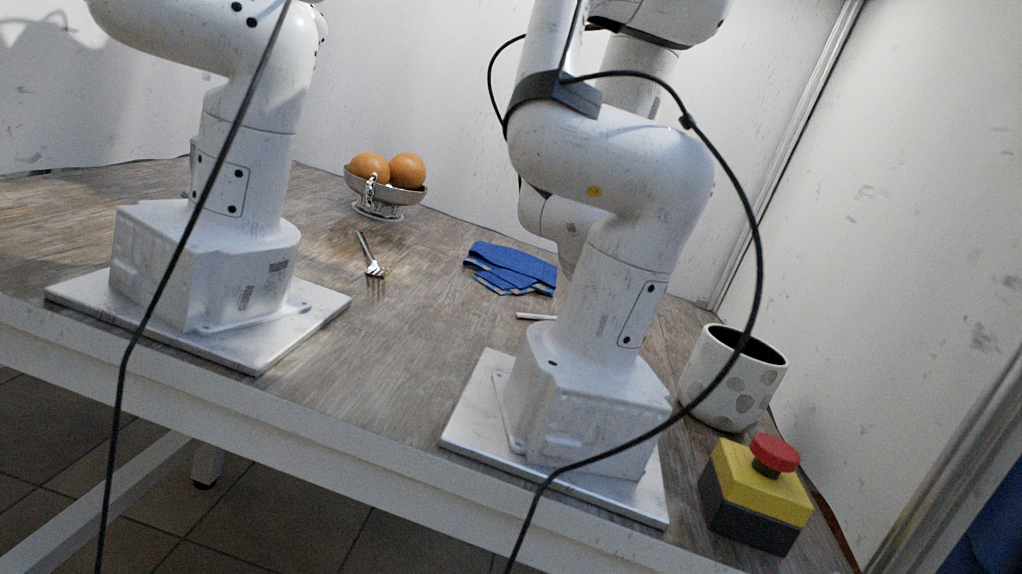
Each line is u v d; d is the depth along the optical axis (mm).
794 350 799
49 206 677
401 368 594
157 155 951
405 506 514
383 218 1040
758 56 1055
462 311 776
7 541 1164
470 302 814
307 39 508
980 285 507
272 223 562
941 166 618
